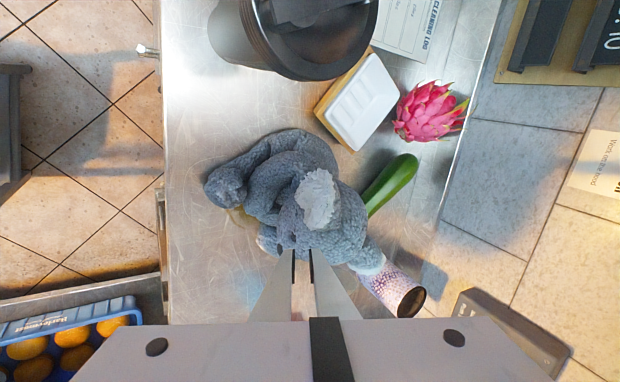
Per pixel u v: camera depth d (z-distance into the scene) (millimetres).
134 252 1227
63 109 954
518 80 425
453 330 86
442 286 567
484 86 480
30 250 1041
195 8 301
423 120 434
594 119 364
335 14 159
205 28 312
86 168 1041
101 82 980
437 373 73
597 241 367
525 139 431
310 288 540
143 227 1211
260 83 362
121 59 986
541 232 420
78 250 1118
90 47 936
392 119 498
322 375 69
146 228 1220
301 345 83
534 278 430
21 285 1062
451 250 547
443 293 566
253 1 151
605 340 365
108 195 1105
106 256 1176
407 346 82
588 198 373
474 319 94
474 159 500
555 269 407
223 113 352
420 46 471
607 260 360
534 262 429
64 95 943
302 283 524
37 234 1034
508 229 458
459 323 92
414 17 445
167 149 334
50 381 1035
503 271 467
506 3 445
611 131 351
